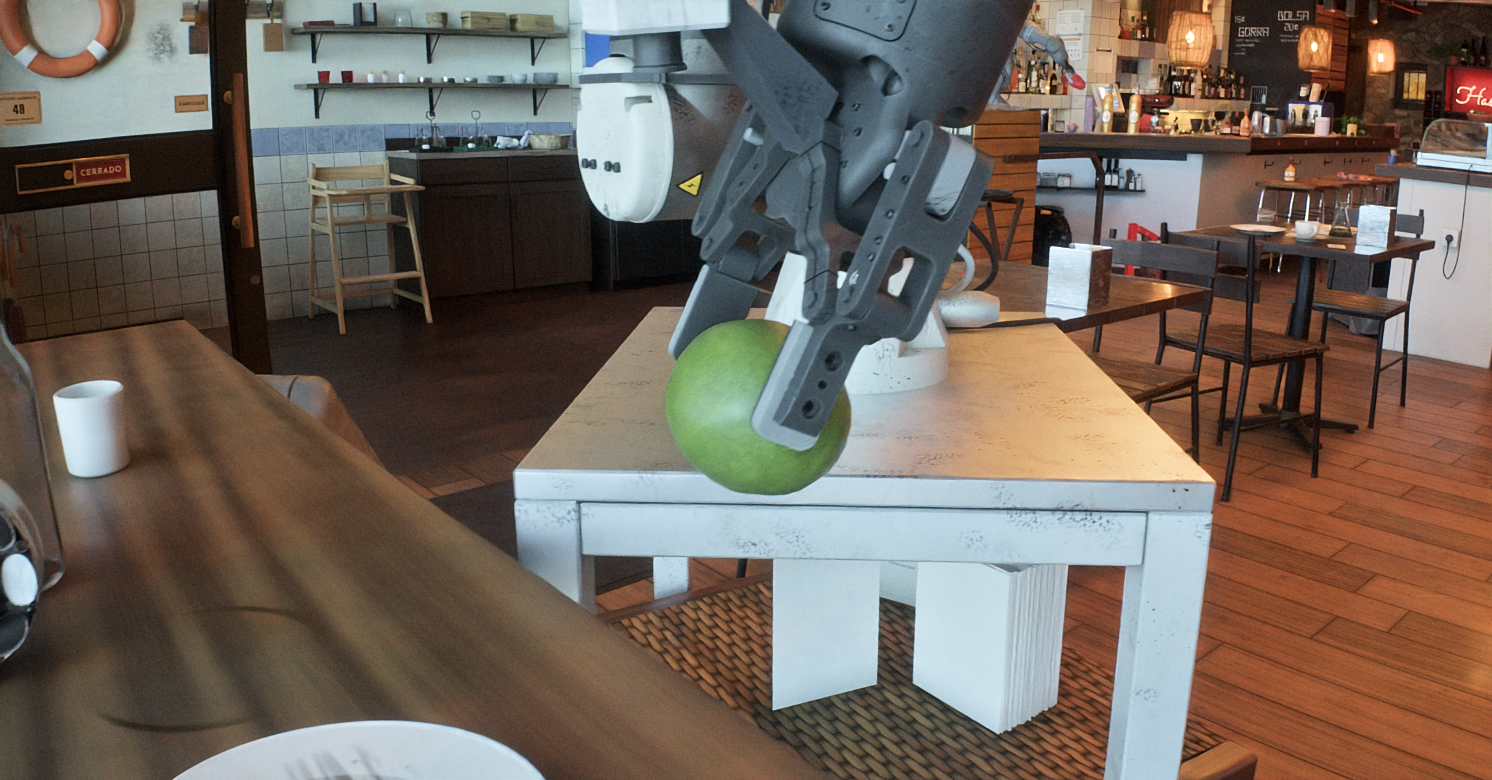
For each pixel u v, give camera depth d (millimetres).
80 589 416
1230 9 11144
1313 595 2661
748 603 913
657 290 6858
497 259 6168
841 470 515
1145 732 539
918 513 514
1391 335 5396
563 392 4444
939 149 294
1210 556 2900
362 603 423
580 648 392
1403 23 11865
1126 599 547
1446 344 5183
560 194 6359
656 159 556
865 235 304
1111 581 2744
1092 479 508
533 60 6539
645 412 607
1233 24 11225
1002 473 514
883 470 516
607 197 589
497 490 3300
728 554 521
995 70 340
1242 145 6964
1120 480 508
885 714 759
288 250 5785
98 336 886
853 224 338
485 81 6365
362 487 550
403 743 305
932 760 704
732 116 575
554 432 569
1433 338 5230
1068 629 2490
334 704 350
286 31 5542
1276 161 7930
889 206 298
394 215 5794
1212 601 2634
